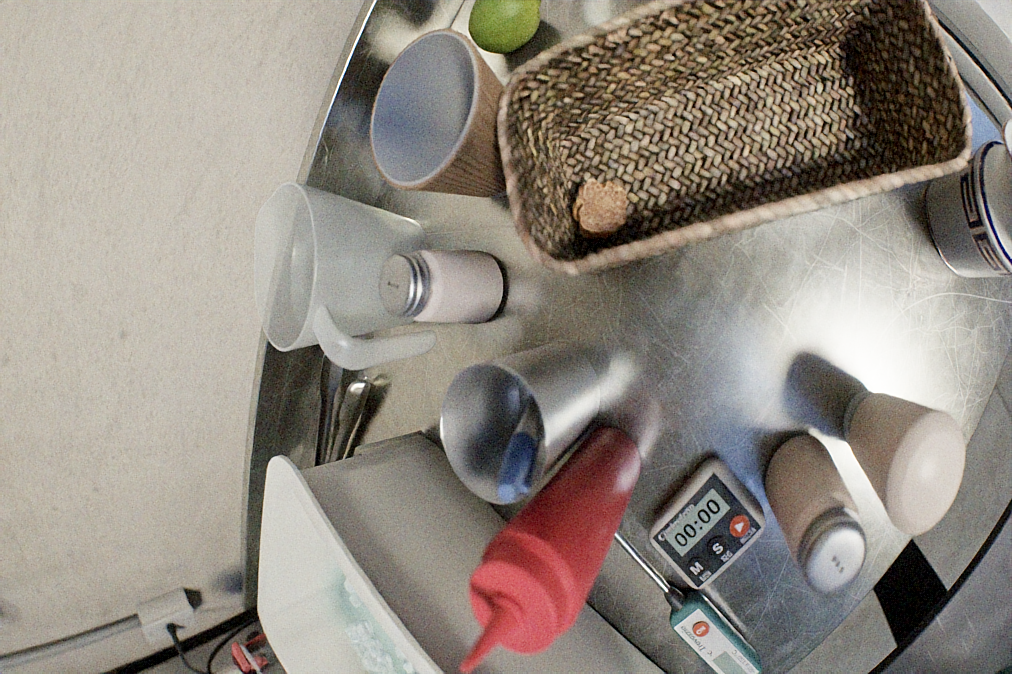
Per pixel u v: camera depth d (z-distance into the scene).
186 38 0.183
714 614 0.229
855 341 0.183
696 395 0.250
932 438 0.087
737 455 0.234
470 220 0.344
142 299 0.256
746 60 0.193
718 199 0.231
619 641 0.272
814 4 0.131
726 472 0.224
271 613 0.339
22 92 0.079
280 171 0.327
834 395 0.193
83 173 0.158
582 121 0.263
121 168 0.188
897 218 0.156
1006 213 0.057
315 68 0.294
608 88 0.228
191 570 0.465
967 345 0.121
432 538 0.275
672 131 0.244
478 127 0.215
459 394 0.243
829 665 0.694
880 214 0.164
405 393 0.401
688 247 0.248
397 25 0.301
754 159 0.213
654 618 0.268
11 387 0.136
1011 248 0.059
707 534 0.228
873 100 0.151
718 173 0.229
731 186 0.225
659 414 0.265
